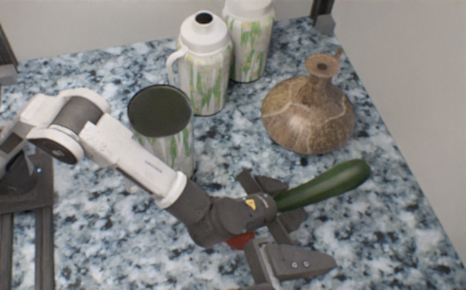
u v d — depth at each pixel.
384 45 0.993
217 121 1.072
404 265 0.859
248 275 0.860
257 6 0.959
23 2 1.069
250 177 0.806
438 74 0.832
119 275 0.869
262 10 0.965
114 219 0.937
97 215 0.944
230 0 0.977
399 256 0.869
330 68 0.899
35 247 0.877
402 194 0.944
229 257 0.881
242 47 1.031
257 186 0.801
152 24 1.193
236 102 1.103
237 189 0.966
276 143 1.029
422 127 0.908
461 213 0.835
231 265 0.872
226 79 1.006
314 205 0.937
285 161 1.001
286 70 1.156
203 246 0.698
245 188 0.814
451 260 0.861
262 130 1.052
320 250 0.882
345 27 1.156
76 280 0.867
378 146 1.014
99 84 1.154
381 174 0.973
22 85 1.162
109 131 0.628
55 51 1.206
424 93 0.883
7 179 0.879
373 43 1.036
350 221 0.914
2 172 0.823
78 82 1.161
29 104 0.654
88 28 1.165
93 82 1.159
